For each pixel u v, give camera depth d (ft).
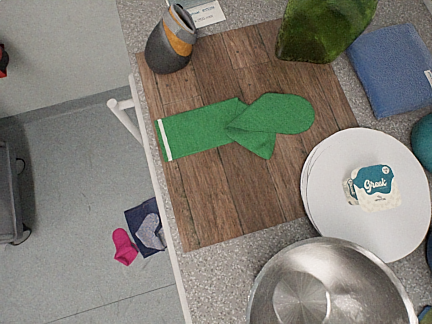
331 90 1.499
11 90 3.706
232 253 1.287
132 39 1.587
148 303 3.900
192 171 1.382
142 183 4.343
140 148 4.490
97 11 2.885
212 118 1.447
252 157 1.401
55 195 4.293
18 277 3.986
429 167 1.339
